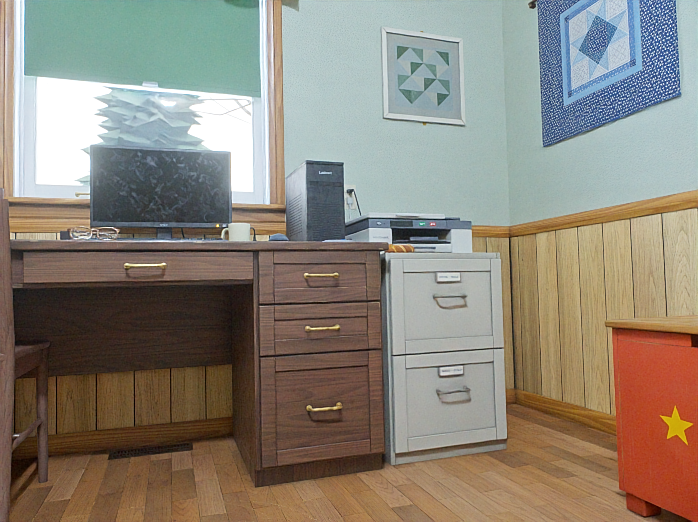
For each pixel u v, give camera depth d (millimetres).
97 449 2034
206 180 2045
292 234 2155
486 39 2724
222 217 2055
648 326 1298
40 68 2079
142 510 1465
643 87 1928
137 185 1970
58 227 2030
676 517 1344
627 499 1394
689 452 1215
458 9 2678
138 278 1488
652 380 1307
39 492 1617
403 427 1784
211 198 2047
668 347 1265
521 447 1949
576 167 2266
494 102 2721
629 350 1372
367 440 1686
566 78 2303
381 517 1385
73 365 1984
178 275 1523
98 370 2010
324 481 1652
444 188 2600
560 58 2338
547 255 2445
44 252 1415
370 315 1710
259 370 1601
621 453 1399
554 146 2395
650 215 1920
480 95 2695
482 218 2662
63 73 2101
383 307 1837
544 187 2460
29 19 2075
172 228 2164
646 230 1936
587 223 2202
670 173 1842
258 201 2375
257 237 2289
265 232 2294
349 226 2216
